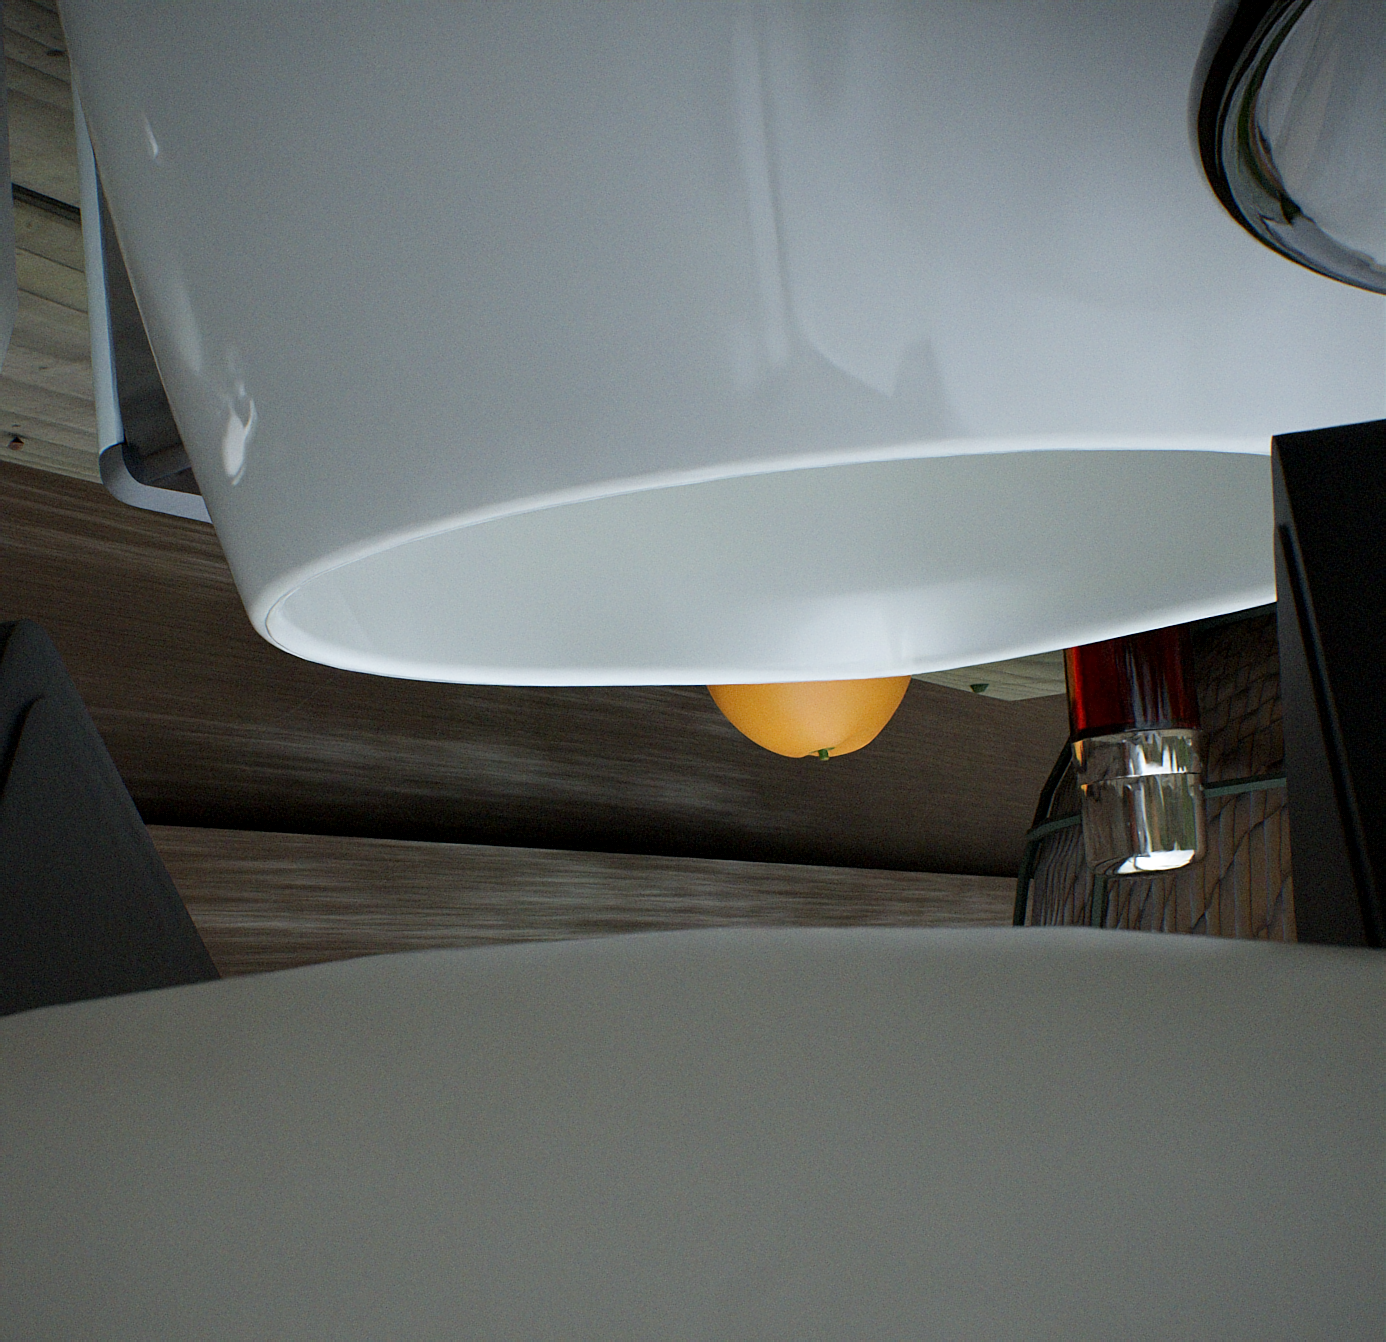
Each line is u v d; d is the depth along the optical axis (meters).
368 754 0.653
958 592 0.153
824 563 0.155
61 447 0.446
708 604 0.153
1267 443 0.099
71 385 0.407
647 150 0.094
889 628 0.155
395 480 0.102
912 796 0.979
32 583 0.542
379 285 0.100
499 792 0.710
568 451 0.098
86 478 0.470
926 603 0.154
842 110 0.093
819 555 0.155
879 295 0.094
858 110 0.093
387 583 0.140
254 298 0.106
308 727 0.630
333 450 0.104
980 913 1.007
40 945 0.065
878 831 0.949
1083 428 0.096
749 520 0.155
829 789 0.909
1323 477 0.059
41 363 0.394
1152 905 0.569
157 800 0.578
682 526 0.154
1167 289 0.096
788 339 0.095
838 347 0.095
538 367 0.097
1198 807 0.498
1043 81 0.094
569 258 0.096
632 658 0.149
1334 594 0.056
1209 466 0.143
